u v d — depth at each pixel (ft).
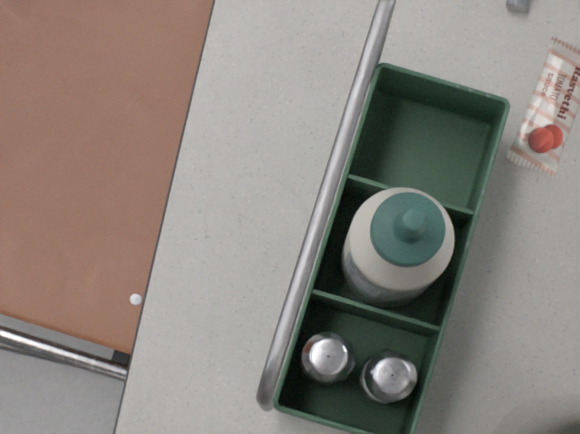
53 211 4.191
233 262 3.190
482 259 3.193
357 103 2.396
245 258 3.192
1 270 4.158
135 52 4.267
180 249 3.194
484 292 3.181
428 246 2.627
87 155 4.219
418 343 3.149
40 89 4.259
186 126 3.240
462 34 3.278
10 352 5.572
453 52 3.271
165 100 4.237
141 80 4.251
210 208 3.210
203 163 3.226
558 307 3.177
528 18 3.285
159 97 4.240
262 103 3.249
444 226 2.638
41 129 4.238
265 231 3.202
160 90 4.243
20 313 4.132
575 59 3.240
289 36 3.275
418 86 3.104
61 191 4.201
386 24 2.424
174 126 4.222
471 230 2.972
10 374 5.558
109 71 4.261
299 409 3.124
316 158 3.229
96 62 4.268
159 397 3.141
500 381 3.149
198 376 3.149
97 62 4.268
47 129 4.238
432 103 3.208
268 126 3.241
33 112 4.247
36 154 4.225
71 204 4.193
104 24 4.286
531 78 3.262
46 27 4.288
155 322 3.168
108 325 4.123
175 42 4.267
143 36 4.274
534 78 3.262
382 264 2.704
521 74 3.263
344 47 3.271
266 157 3.229
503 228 3.205
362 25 3.280
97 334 4.119
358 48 3.271
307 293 2.949
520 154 3.215
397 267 2.692
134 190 4.193
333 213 2.977
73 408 5.538
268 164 3.226
